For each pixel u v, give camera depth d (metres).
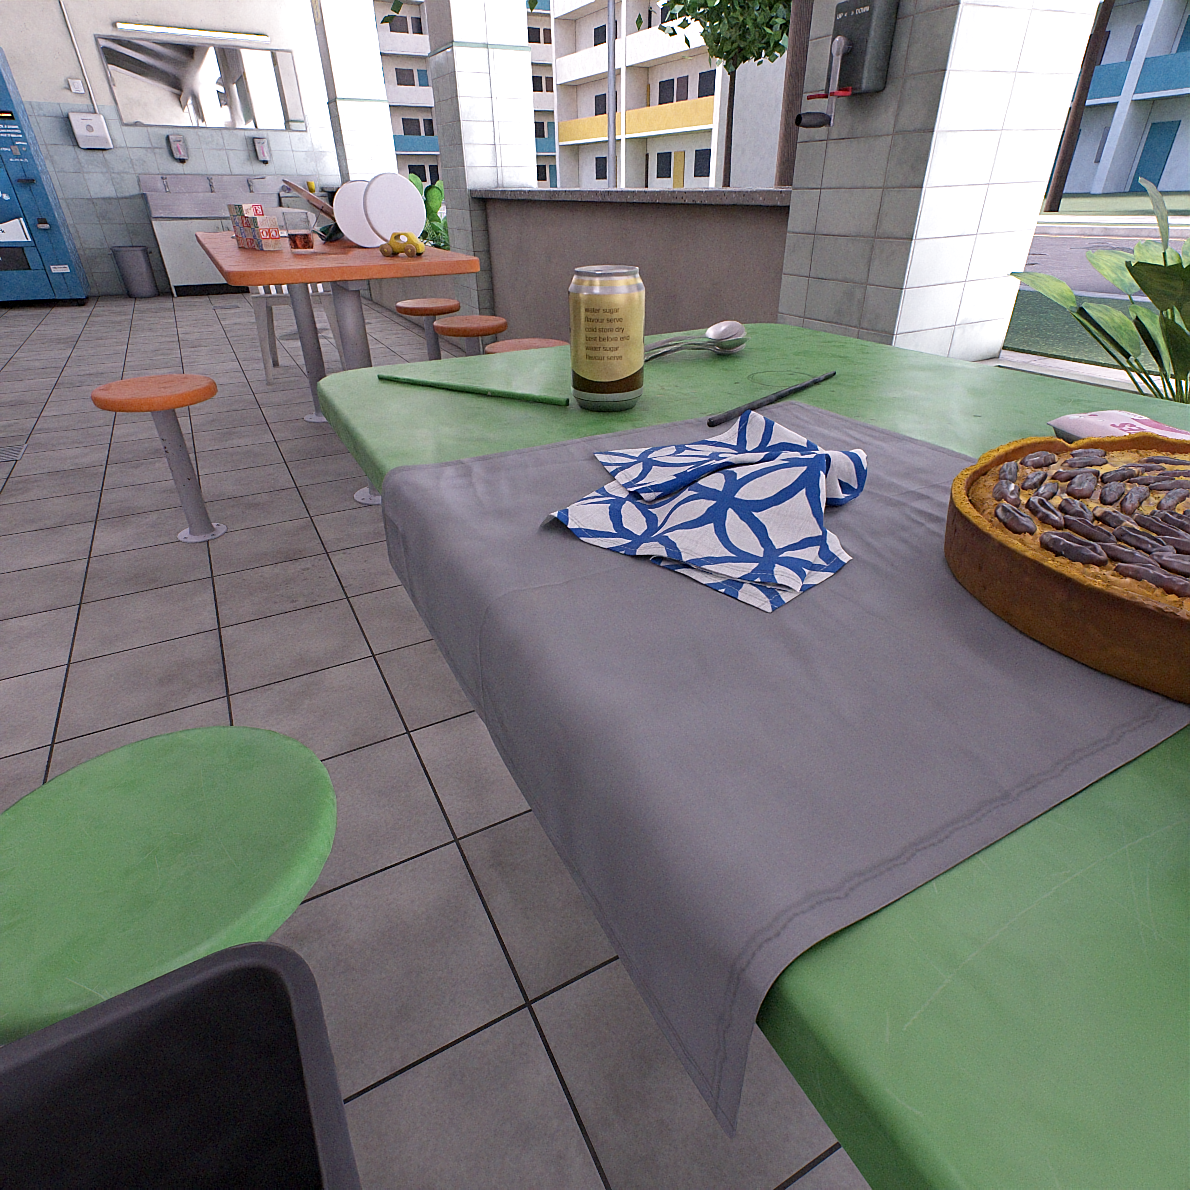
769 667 0.300
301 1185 0.572
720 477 0.422
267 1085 0.513
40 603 1.862
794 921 0.195
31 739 1.406
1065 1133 0.156
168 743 0.717
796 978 0.185
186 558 2.076
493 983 0.960
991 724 0.267
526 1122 0.822
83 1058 0.432
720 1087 0.216
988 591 0.330
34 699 1.515
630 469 0.500
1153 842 0.221
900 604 0.342
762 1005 0.198
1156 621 0.267
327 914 1.056
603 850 0.260
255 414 3.382
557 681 0.293
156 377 2.094
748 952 0.194
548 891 1.081
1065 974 0.185
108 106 6.477
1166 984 0.184
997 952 0.190
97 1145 0.462
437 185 5.268
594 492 0.470
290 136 7.142
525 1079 0.860
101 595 1.894
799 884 0.205
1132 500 0.349
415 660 1.612
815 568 0.372
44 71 6.219
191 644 1.685
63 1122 0.443
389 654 1.635
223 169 7.013
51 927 0.545
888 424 0.596
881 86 1.581
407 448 0.561
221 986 0.460
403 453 0.551
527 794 0.333
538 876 1.105
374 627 1.736
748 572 0.364
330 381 0.757
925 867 0.212
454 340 4.778
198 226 6.744
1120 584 0.283
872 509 0.441
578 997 0.942
